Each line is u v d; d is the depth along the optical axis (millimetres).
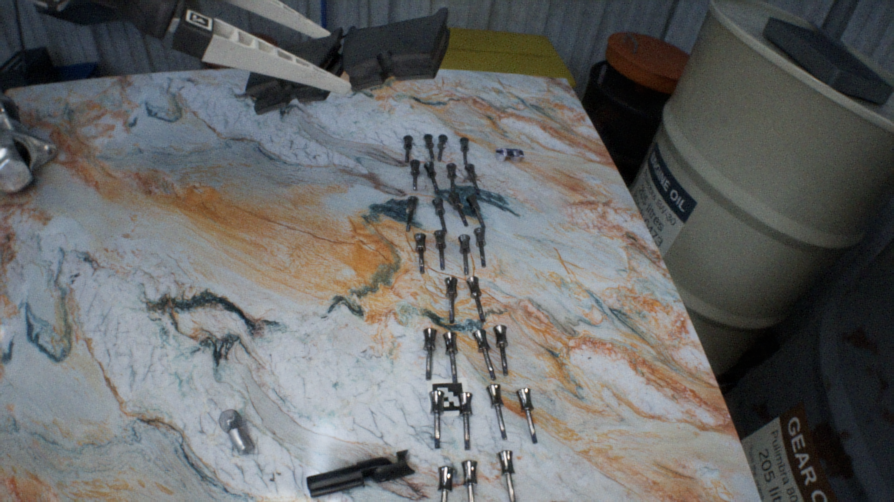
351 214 601
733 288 921
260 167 644
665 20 1965
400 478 386
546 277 569
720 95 778
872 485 428
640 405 461
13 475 302
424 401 441
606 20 1961
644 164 1109
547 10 1887
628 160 1440
